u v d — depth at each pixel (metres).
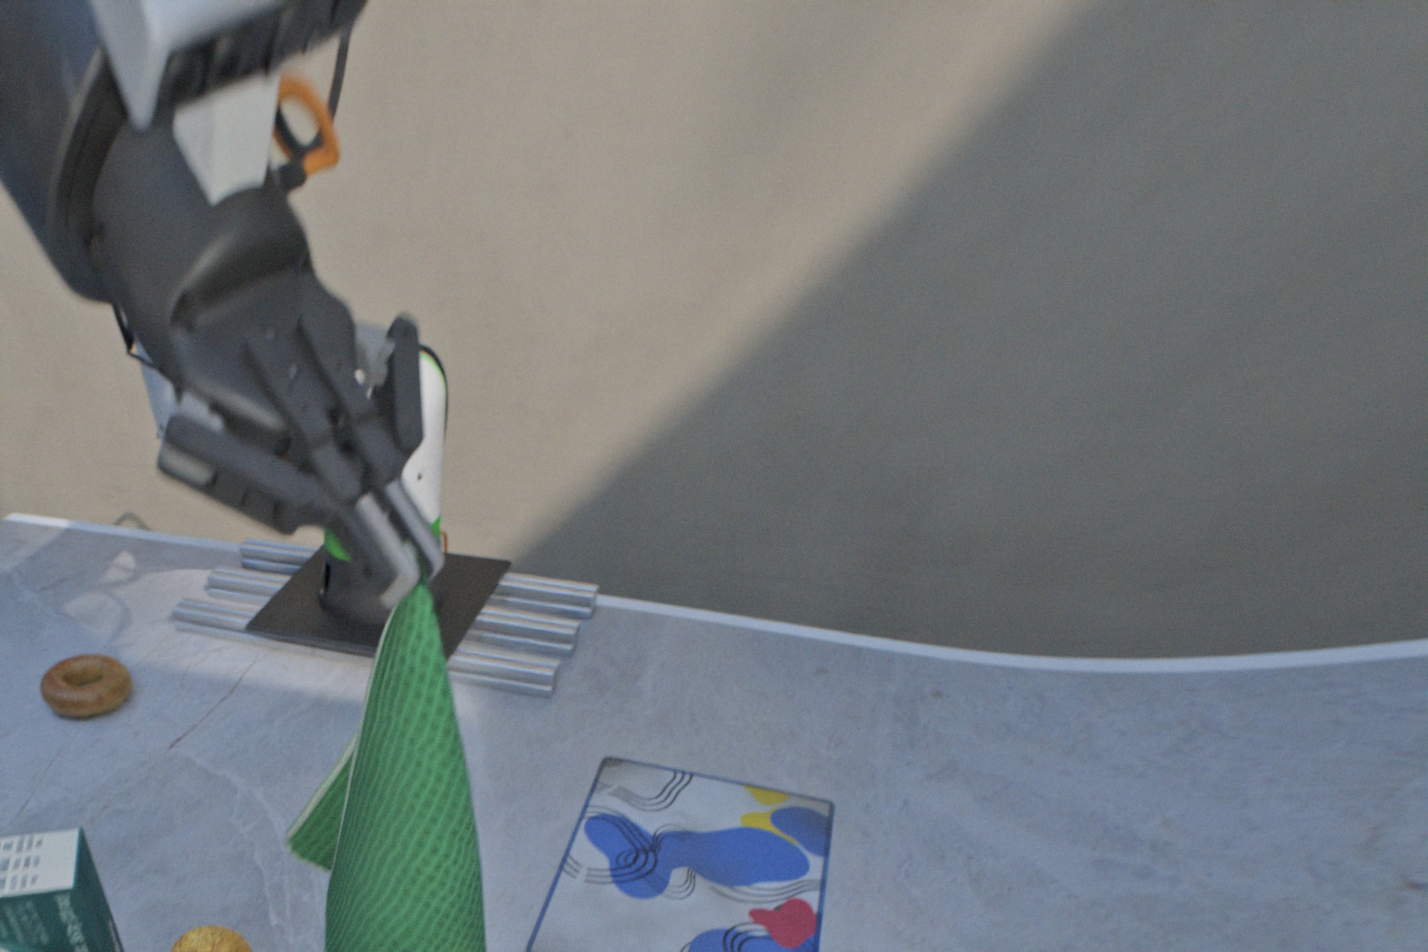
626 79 1.168
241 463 0.327
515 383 1.418
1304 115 1.104
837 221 1.174
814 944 0.718
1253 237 1.139
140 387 1.671
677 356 1.308
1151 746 0.854
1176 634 1.343
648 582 1.557
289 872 0.815
